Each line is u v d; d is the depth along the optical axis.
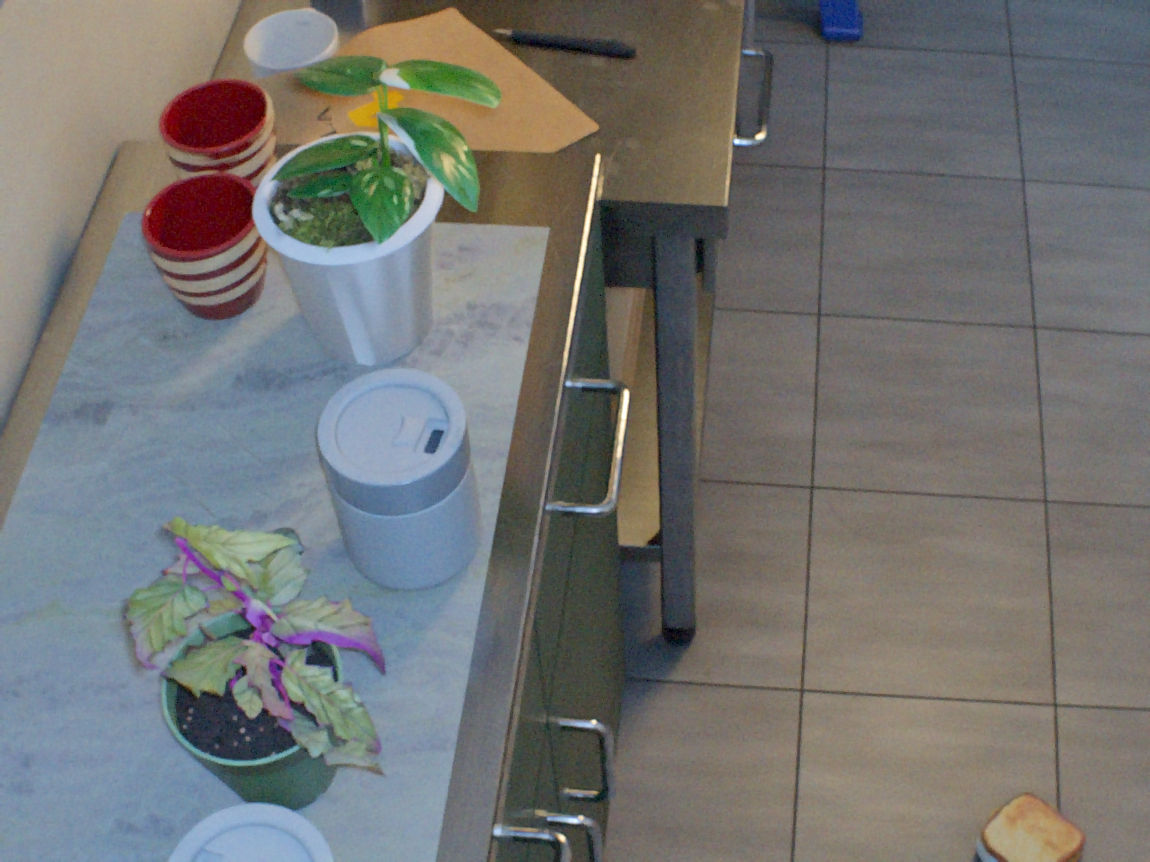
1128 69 2.723
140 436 1.207
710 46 1.620
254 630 1.000
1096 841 1.888
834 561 2.150
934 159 2.603
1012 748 1.971
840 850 1.903
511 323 1.257
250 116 1.342
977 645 2.062
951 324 2.389
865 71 2.740
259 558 0.934
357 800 1.020
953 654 2.056
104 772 1.039
